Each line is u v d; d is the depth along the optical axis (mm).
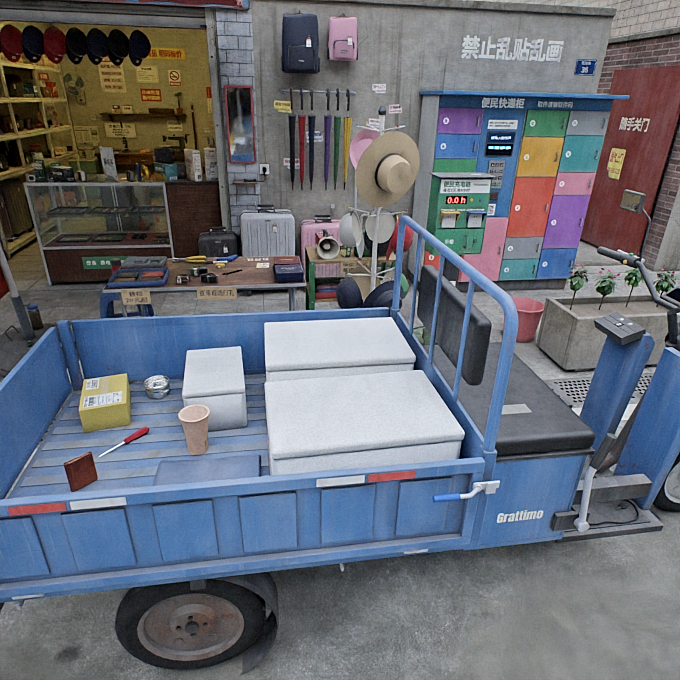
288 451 1282
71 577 1229
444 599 1845
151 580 1256
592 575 1953
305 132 4375
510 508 1627
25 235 5999
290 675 1590
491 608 1816
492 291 1195
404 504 1292
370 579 1915
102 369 2082
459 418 1483
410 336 1947
